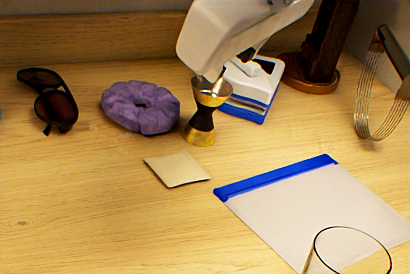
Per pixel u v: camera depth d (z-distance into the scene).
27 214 0.960
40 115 1.069
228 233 1.015
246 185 1.089
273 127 1.214
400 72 1.131
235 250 0.995
